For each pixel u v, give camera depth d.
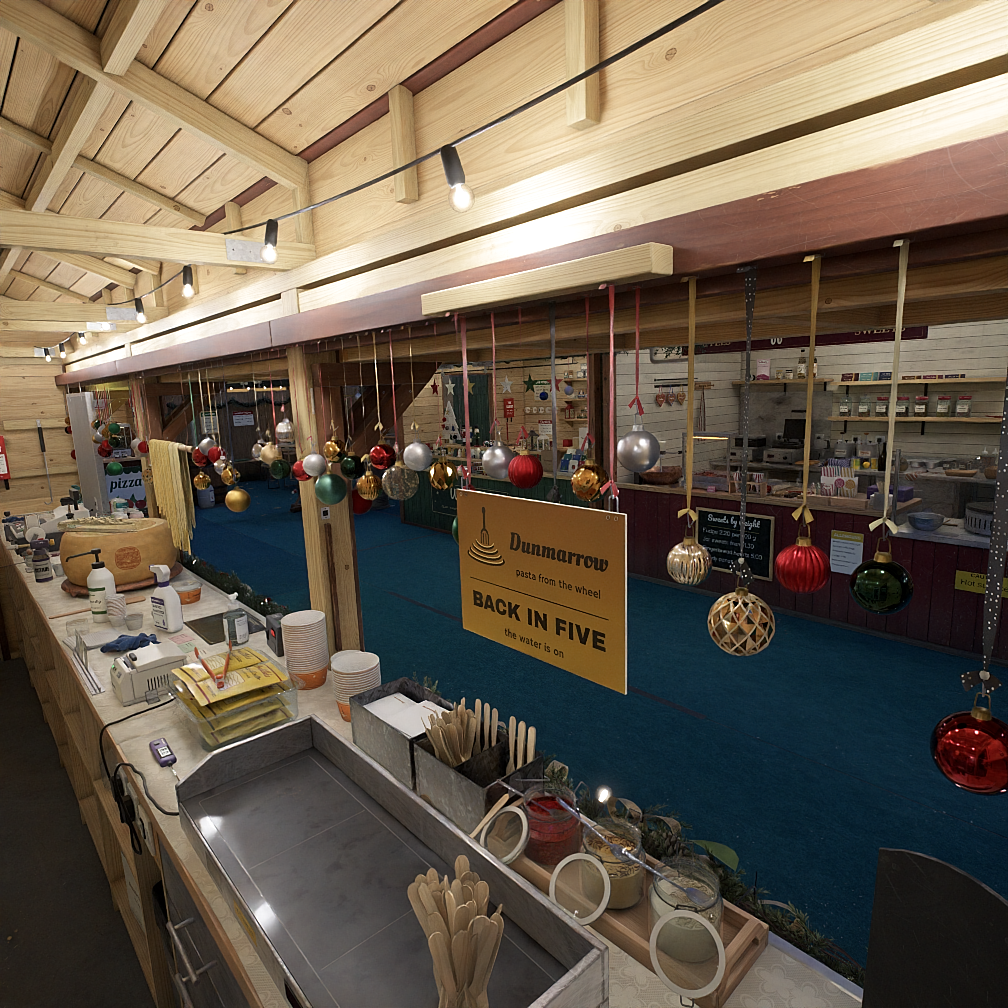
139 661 1.747
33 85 1.647
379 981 0.816
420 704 1.454
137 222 2.443
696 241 0.765
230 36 1.296
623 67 0.961
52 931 2.241
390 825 1.107
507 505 1.049
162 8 1.178
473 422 10.029
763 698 3.660
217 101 1.531
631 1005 0.843
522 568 1.043
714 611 0.816
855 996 0.843
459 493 1.142
